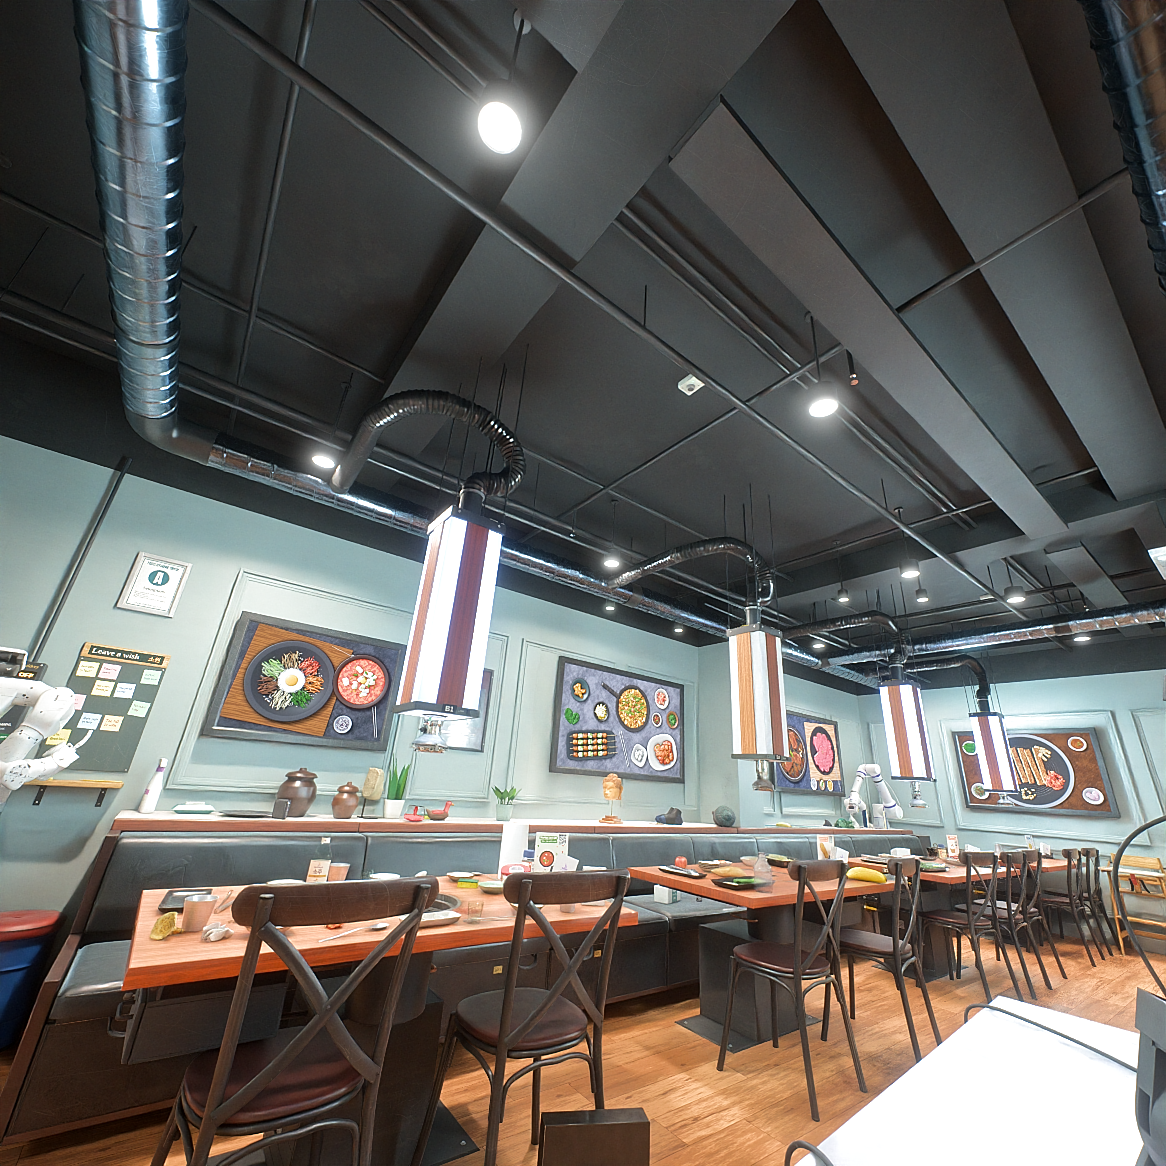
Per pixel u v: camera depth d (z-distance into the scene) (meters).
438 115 1.793
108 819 2.641
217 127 1.871
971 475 3.018
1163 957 4.846
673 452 3.490
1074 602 5.451
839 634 7.026
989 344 2.520
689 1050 2.476
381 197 2.062
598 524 4.523
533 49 1.614
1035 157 1.633
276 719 3.138
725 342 2.612
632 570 4.023
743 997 2.707
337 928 1.436
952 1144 0.398
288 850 2.489
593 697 4.670
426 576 2.177
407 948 1.311
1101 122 1.690
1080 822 5.621
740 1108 2.045
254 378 3.085
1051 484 3.546
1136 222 1.965
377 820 3.077
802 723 6.643
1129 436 2.784
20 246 2.370
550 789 4.243
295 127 1.855
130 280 1.725
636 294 2.392
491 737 4.033
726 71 1.442
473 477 2.369
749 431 3.238
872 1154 0.380
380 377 2.865
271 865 2.426
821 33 1.538
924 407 2.532
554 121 1.578
